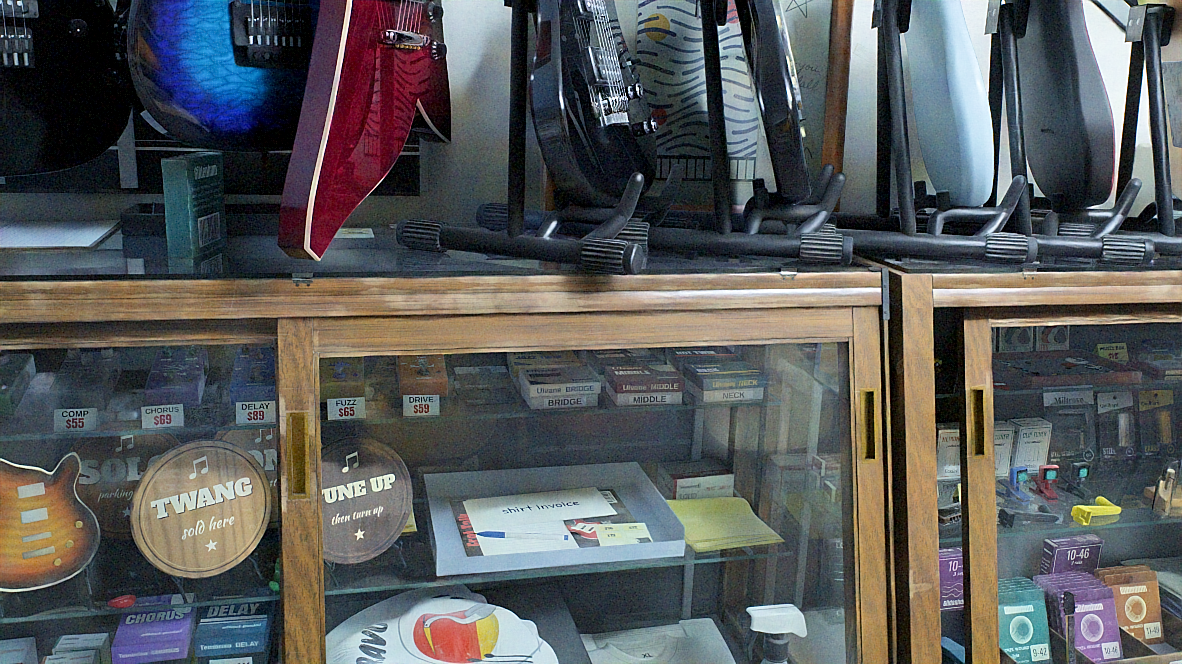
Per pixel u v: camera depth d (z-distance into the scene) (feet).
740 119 5.165
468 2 4.841
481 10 4.864
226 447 4.341
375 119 3.726
